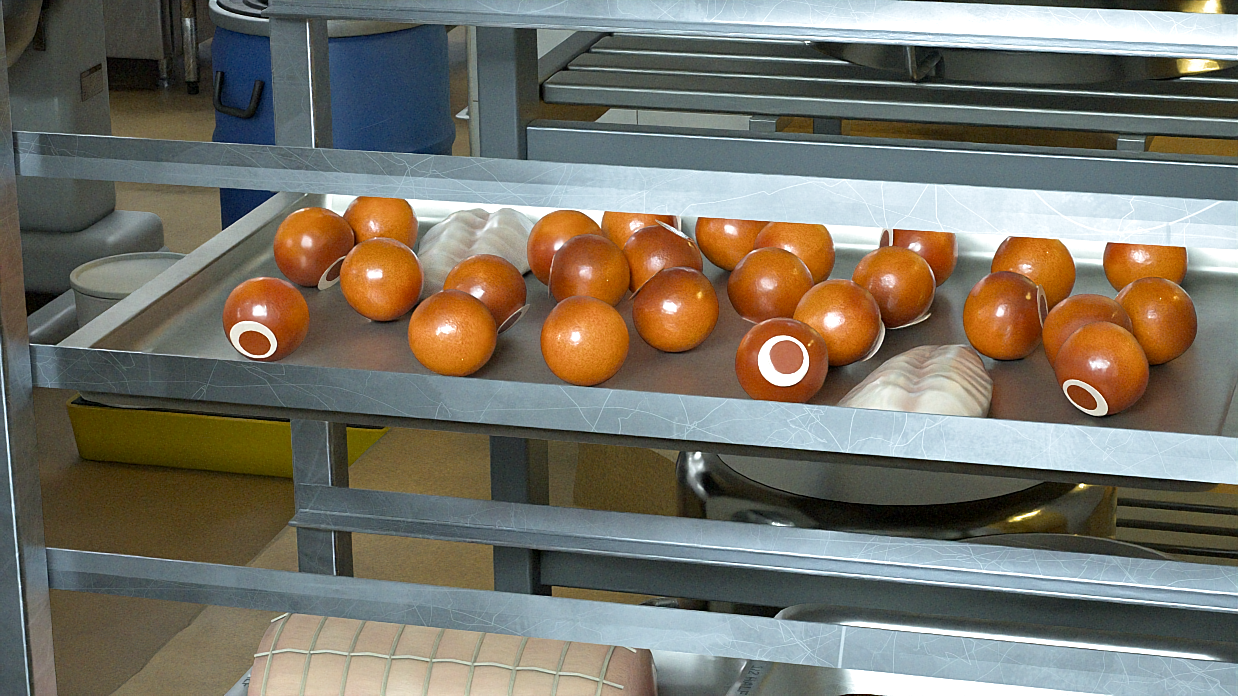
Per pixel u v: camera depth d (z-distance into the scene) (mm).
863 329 1374
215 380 1324
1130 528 2525
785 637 1286
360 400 1308
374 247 1450
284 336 1394
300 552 1730
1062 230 1200
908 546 1625
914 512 2022
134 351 1425
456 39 8042
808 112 1762
